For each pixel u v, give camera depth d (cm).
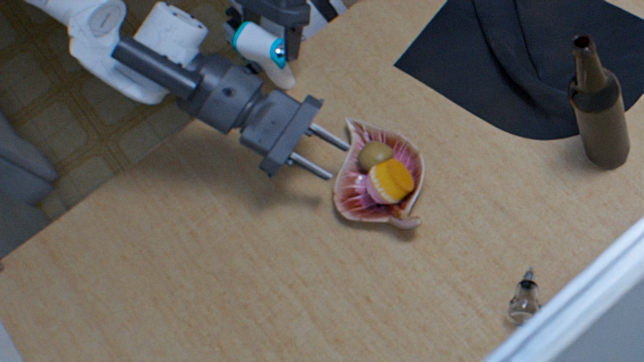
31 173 202.4
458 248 114.5
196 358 110.3
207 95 101.7
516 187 117.8
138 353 111.2
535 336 46.0
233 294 113.9
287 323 111.5
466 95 124.9
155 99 102.6
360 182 118.7
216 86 102.0
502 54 122.4
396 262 114.2
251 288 114.1
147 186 122.2
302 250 116.0
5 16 233.3
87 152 211.9
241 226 118.3
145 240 118.4
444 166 120.1
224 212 119.4
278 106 107.0
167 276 115.8
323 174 110.5
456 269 113.1
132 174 123.3
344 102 126.1
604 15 129.5
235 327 111.8
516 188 117.8
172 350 111.1
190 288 114.7
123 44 95.6
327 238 116.5
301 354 109.5
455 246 114.6
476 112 123.5
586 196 116.5
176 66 98.5
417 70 127.5
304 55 130.4
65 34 229.0
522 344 45.6
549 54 125.9
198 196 120.9
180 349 111.0
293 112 107.9
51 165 210.6
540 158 119.6
